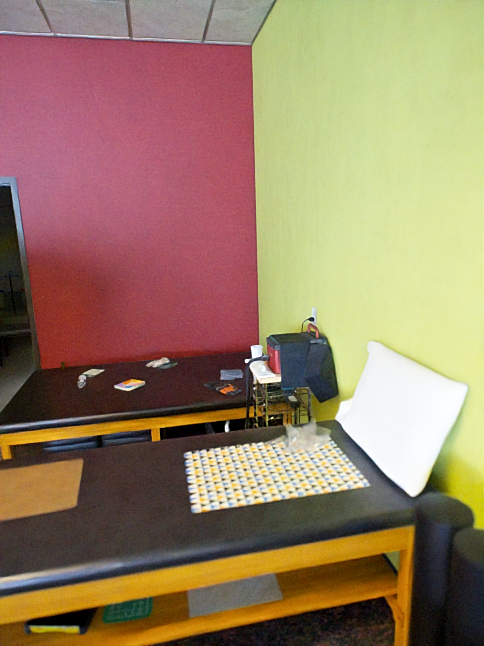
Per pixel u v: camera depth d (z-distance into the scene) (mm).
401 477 1571
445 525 1173
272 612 1611
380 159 1963
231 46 4007
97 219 4074
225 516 1476
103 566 1295
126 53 3852
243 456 1853
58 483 1693
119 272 4207
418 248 1730
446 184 1540
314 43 2602
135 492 1626
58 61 3762
